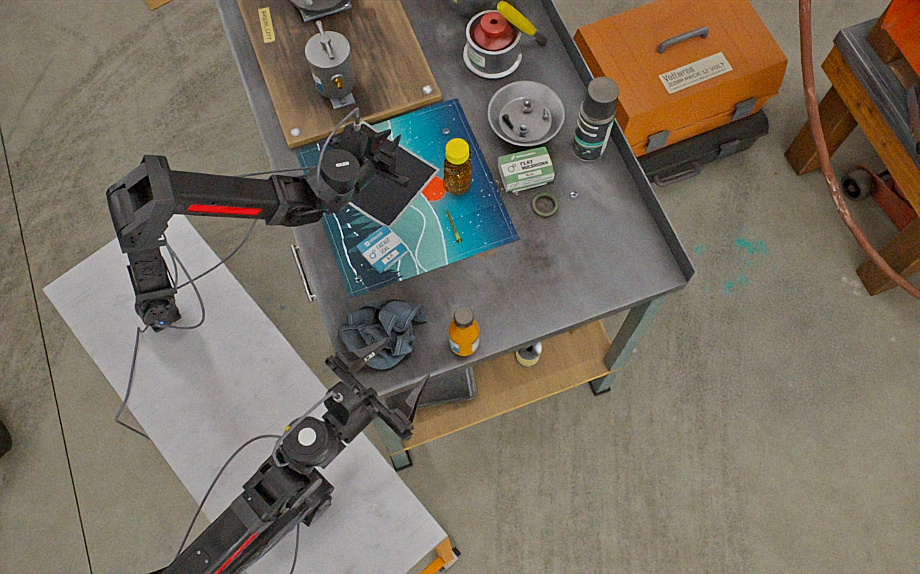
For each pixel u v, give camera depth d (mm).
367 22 1752
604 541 2197
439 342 1510
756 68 2239
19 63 2782
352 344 1465
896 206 2458
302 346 2405
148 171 1179
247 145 2656
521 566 2176
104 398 2355
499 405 2092
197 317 1551
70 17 2850
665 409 2326
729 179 2592
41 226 2557
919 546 2184
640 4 2845
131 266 1315
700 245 2510
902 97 2019
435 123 1679
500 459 2280
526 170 1592
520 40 1754
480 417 2082
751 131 2495
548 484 2253
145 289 1392
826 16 2818
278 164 1650
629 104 2202
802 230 2525
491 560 2183
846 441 2288
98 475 2275
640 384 2353
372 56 1720
